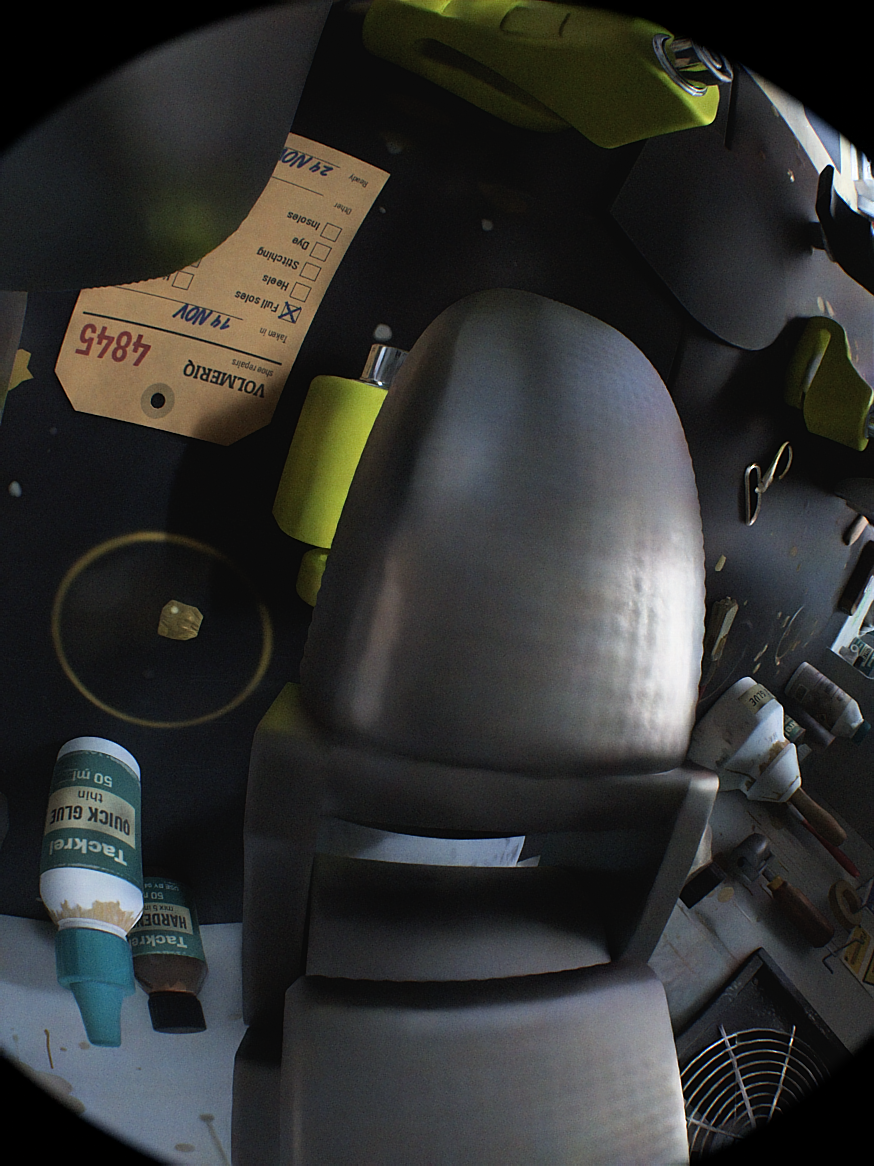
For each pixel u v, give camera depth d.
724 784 0.343
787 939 0.273
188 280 0.080
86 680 0.119
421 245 0.097
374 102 0.066
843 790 0.489
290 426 0.112
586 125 0.067
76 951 0.067
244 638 0.138
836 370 0.153
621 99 0.051
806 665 0.492
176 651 0.130
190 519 0.113
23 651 0.104
